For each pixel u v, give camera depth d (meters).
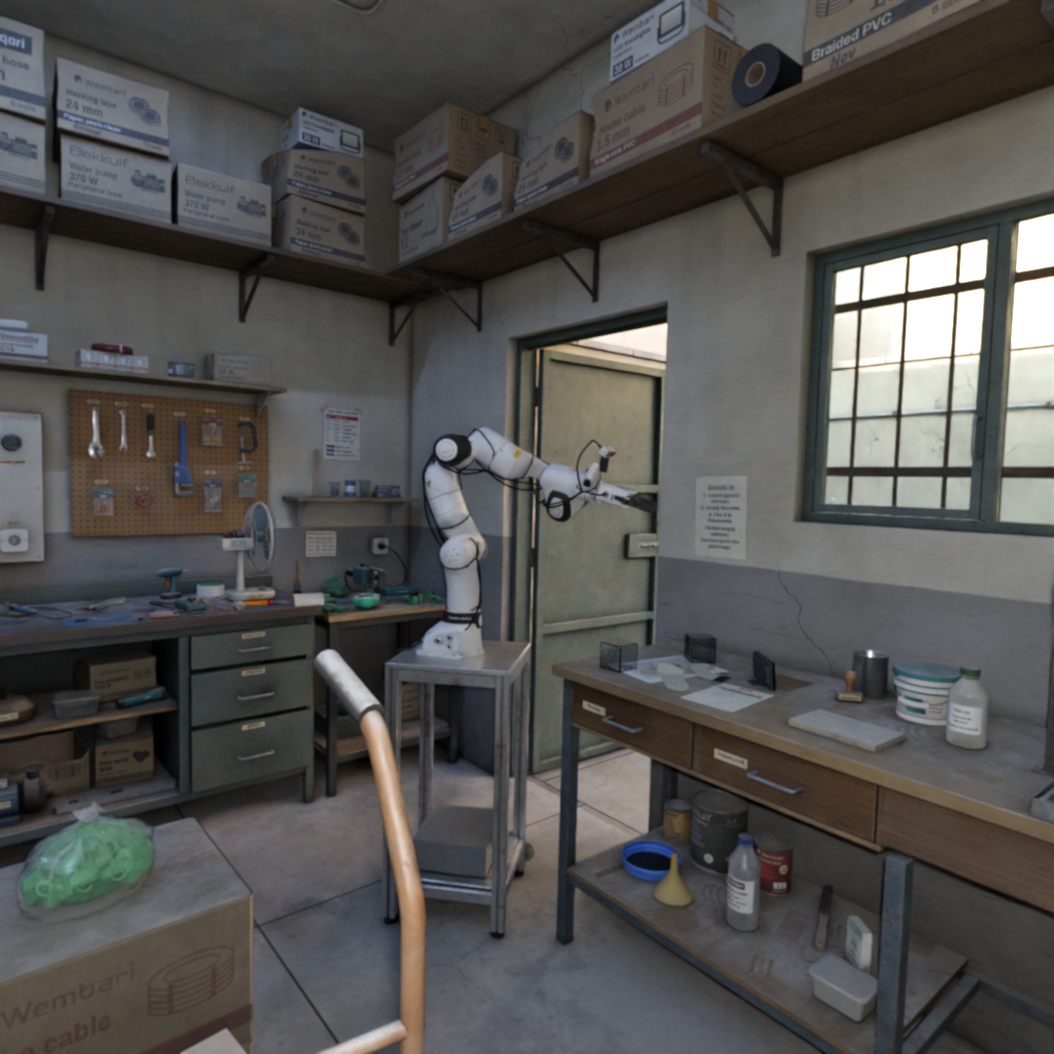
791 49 2.121
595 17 2.590
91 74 2.556
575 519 3.481
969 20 1.408
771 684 1.888
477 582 2.285
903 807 1.372
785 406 2.162
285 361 3.442
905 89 1.655
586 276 2.813
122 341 3.000
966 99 1.690
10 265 2.743
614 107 2.181
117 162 2.644
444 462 2.214
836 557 2.049
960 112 1.749
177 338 3.133
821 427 2.129
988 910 1.768
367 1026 1.813
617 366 3.538
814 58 1.670
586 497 2.156
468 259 3.007
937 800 1.295
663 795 2.452
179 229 2.748
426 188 3.055
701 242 2.386
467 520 2.307
